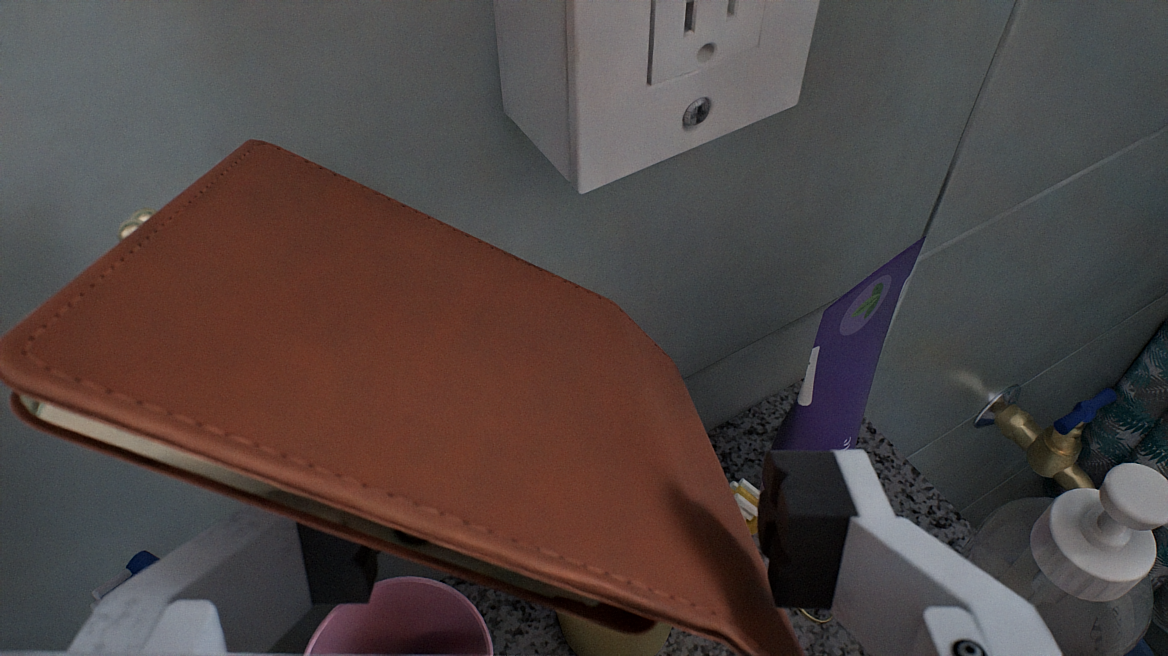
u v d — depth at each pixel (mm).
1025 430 757
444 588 314
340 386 114
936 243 474
